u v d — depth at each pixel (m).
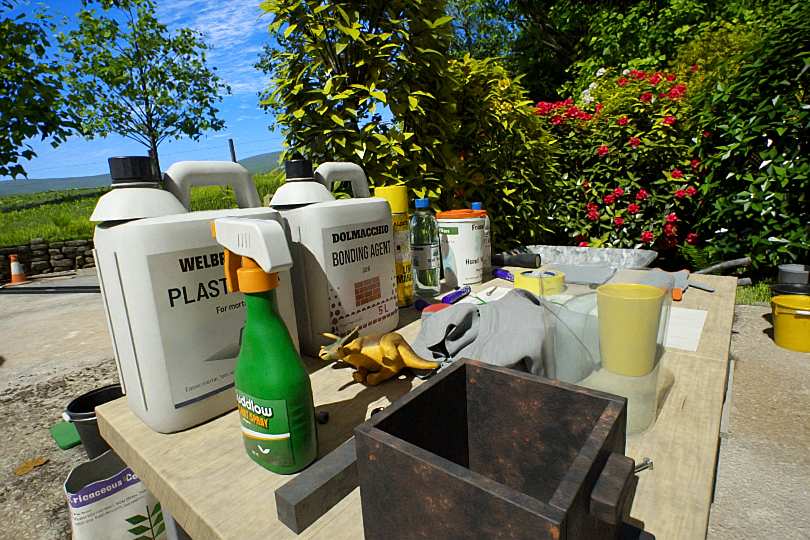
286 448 0.352
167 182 0.454
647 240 3.886
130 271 0.396
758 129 3.285
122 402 0.513
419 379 0.524
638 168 5.176
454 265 0.964
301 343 0.616
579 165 4.771
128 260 0.394
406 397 0.262
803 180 3.107
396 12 2.222
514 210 2.959
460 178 2.651
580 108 6.054
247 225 0.332
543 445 0.278
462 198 2.729
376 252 0.653
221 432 0.433
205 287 0.437
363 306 0.637
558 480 0.276
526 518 0.167
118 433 0.447
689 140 4.089
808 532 1.220
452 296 0.840
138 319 0.406
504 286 0.958
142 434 0.438
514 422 0.290
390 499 0.222
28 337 3.635
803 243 3.279
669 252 5.561
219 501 0.334
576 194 4.341
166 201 0.429
